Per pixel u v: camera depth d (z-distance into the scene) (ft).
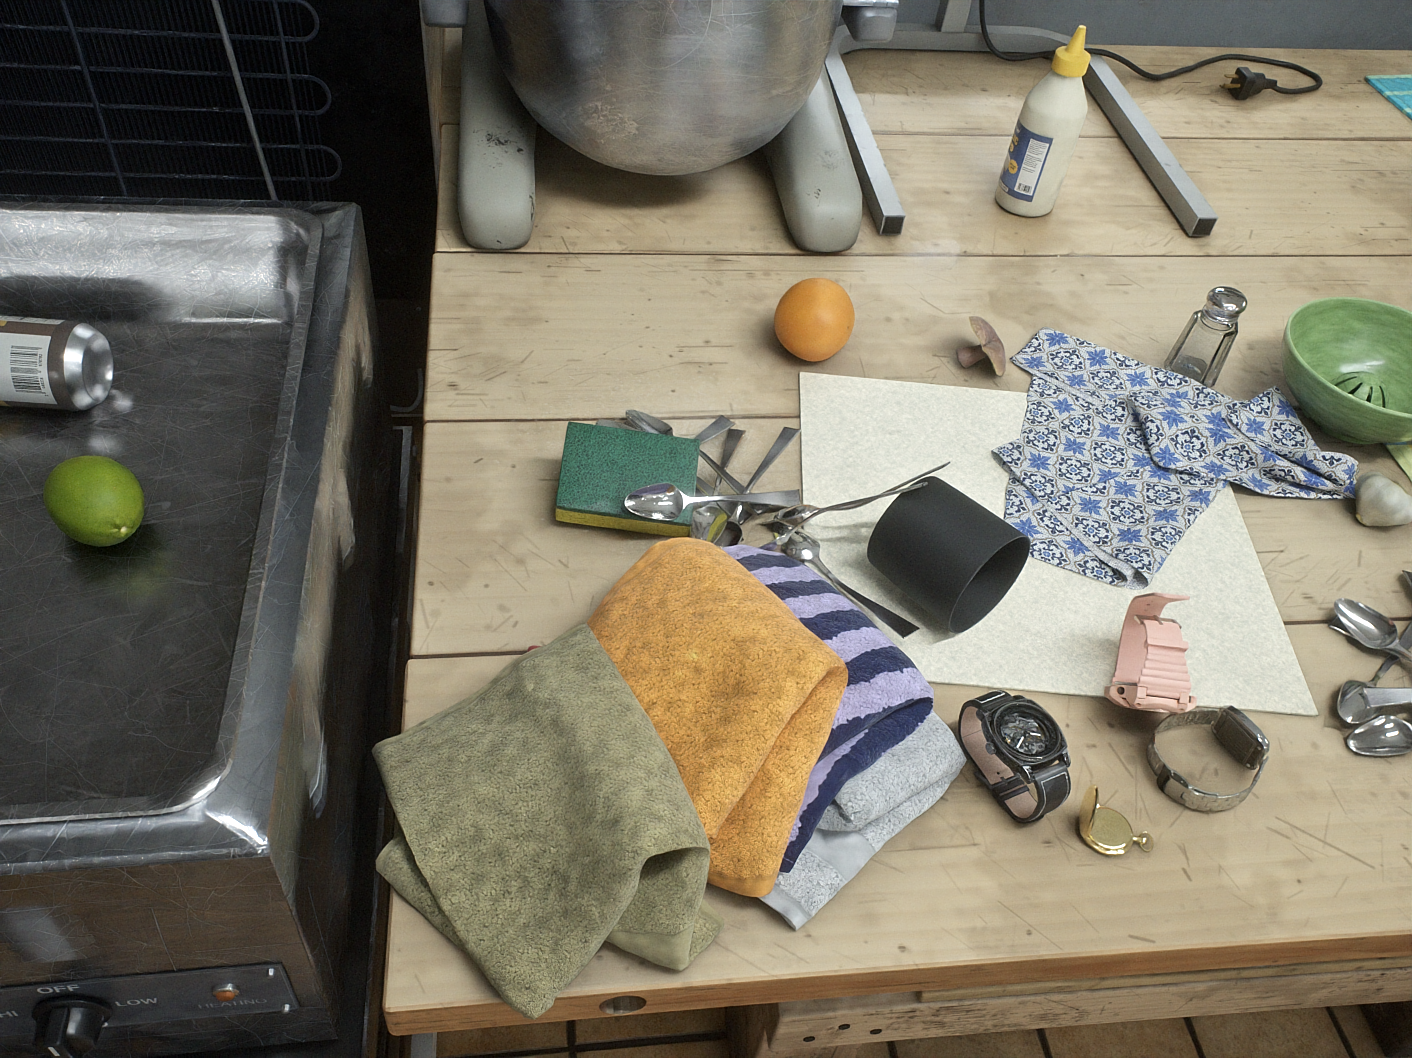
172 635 2.476
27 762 2.253
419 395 6.737
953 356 3.453
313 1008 2.315
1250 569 2.950
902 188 4.069
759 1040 4.100
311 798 2.192
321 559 2.354
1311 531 3.077
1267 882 2.374
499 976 2.049
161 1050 2.376
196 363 3.056
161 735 2.314
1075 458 3.145
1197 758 2.562
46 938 1.951
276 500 2.324
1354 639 2.836
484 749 2.273
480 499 2.899
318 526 2.331
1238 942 2.287
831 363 3.382
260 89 5.353
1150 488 3.099
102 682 2.385
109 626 2.478
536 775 2.191
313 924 2.187
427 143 5.728
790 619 2.289
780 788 2.171
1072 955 2.240
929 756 2.360
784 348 3.411
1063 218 4.023
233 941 2.060
